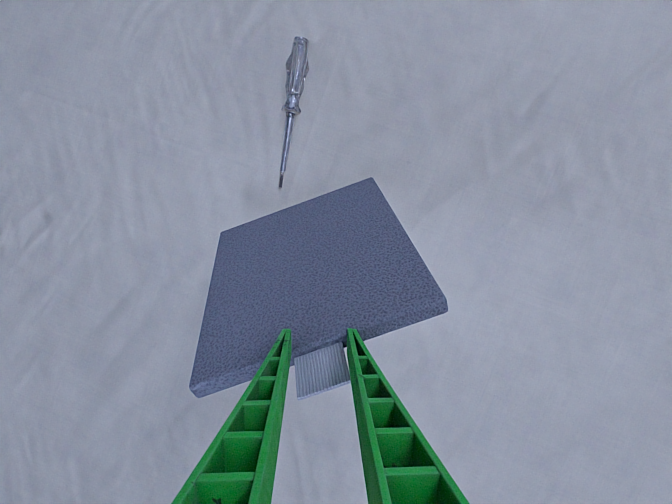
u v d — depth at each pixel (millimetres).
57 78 397
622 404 341
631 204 336
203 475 86
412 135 356
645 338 337
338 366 165
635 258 336
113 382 399
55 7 395
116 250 395
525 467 353
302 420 377
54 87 398
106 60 390
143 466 398
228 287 233
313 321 186
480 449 357
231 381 179
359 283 198
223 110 377
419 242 358
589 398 344
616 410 342
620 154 335
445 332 358
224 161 378
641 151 333
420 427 363
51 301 405
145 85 386
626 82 333
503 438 354
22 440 414
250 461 102
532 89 342
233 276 241
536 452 351
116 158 392
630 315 338
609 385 342
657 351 336
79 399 405
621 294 339
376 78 358
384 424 118
